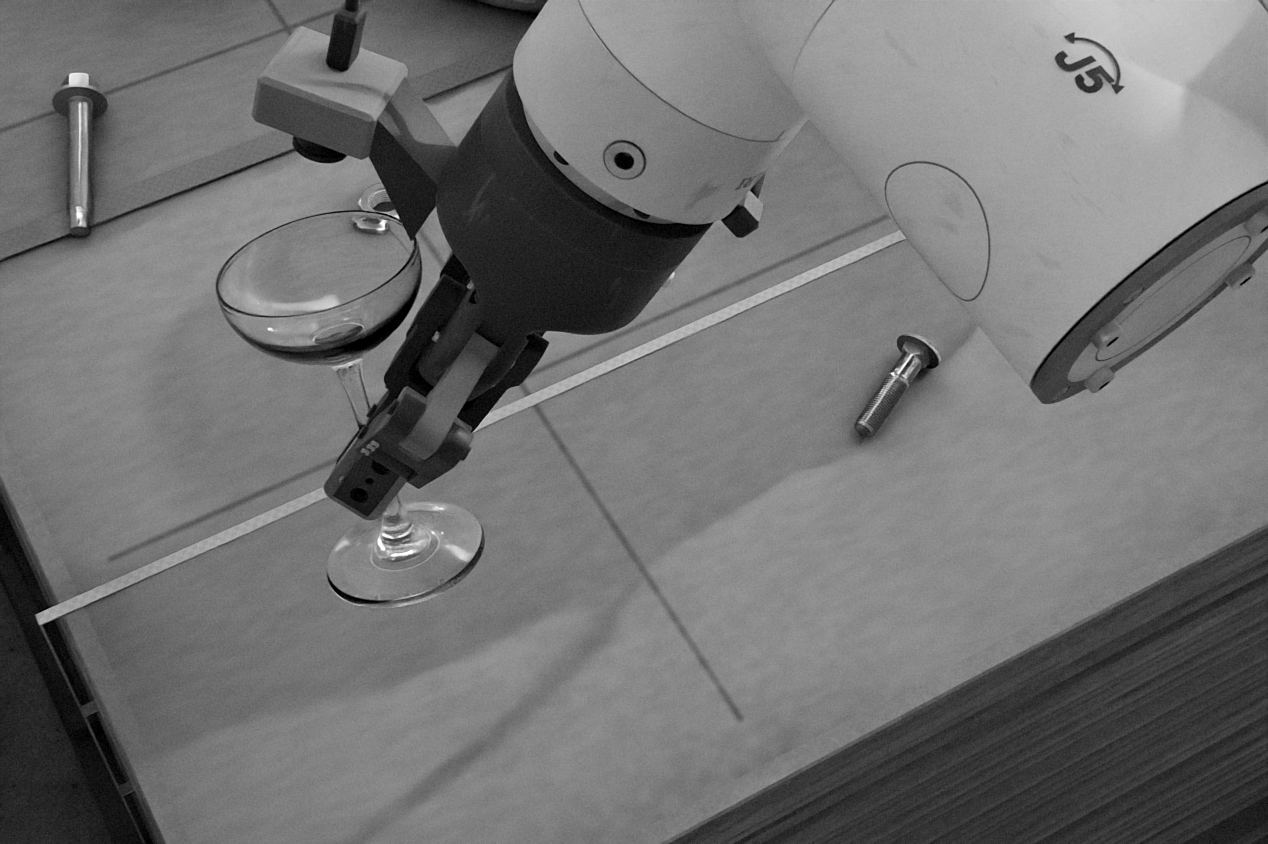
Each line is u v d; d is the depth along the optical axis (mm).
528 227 559
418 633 850
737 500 891
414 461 600
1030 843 1061
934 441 911
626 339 946
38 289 963
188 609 857
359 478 654
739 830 828
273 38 1067
